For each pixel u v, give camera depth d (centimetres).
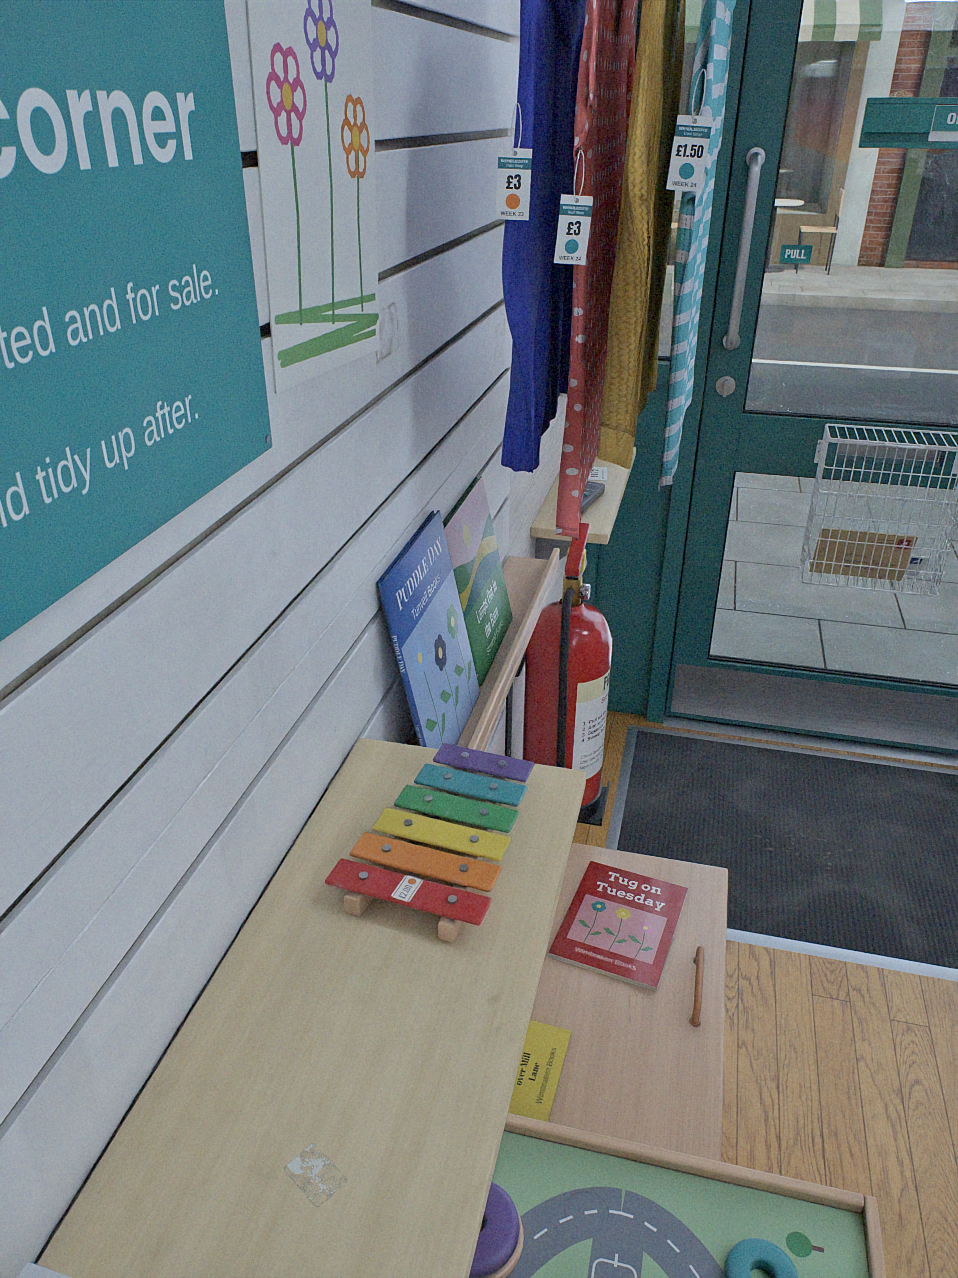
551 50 85.0
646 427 247.0
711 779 262.0
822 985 201.2
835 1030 191.4
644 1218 110.1
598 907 162.3
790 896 223.2
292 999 62.9
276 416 64.5
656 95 76.4
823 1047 187.9
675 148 75.9
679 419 94.7
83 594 46.2
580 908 162.1
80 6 40.0
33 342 39.7
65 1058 49.5
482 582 120.6
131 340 46.3
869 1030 191.4
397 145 84.3
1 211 37.1
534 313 87.9
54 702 45.1
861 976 203.3
